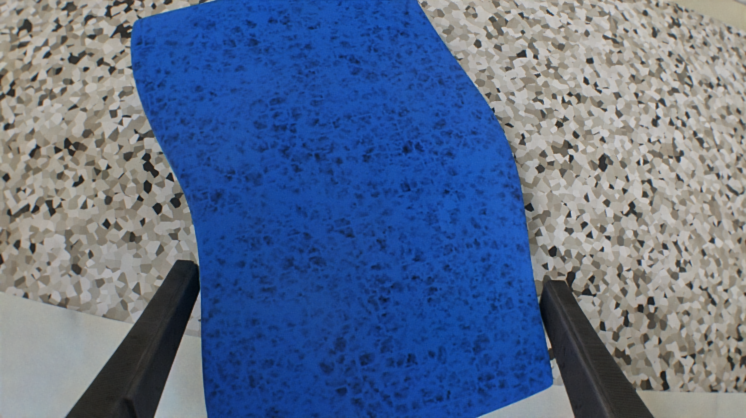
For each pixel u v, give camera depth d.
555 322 0.110
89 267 0.125
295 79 0.117
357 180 0.112
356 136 0.115
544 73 0.160
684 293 0.146
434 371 0.103
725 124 0.166
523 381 0.104
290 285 0.104
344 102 0.117
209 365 0.097
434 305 0.107
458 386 0.102
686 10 0.179
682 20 0.177
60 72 0.138
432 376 0.102
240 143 0.111
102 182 0.132
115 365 0.083
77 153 0.133
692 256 0.149
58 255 0.125
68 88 0.137
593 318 0.139
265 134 0.112
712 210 0.155
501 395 0.103
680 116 0.164
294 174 0.111
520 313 0.109
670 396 0.135
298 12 0.122
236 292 0.102
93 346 0.119
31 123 0.133
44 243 0.125
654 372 0.137
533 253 0.142
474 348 0.105
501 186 0.116
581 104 0.158
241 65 0.116
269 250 0.105
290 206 0.109
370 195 0.112
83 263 0.125
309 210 0.109
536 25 0.165
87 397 0.076
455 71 0.123
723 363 0.141
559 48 0.163
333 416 0.098
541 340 0.108
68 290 0.123
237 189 0.108
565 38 0.165
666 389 0.136
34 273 0.122
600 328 0.139
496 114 0.153
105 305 0.123
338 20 0.123
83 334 0.120
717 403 0.137
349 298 0.105
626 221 0.149
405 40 0.124
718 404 0.136
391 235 0.110
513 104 0.155
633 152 0.156
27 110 0.134
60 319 0.120
